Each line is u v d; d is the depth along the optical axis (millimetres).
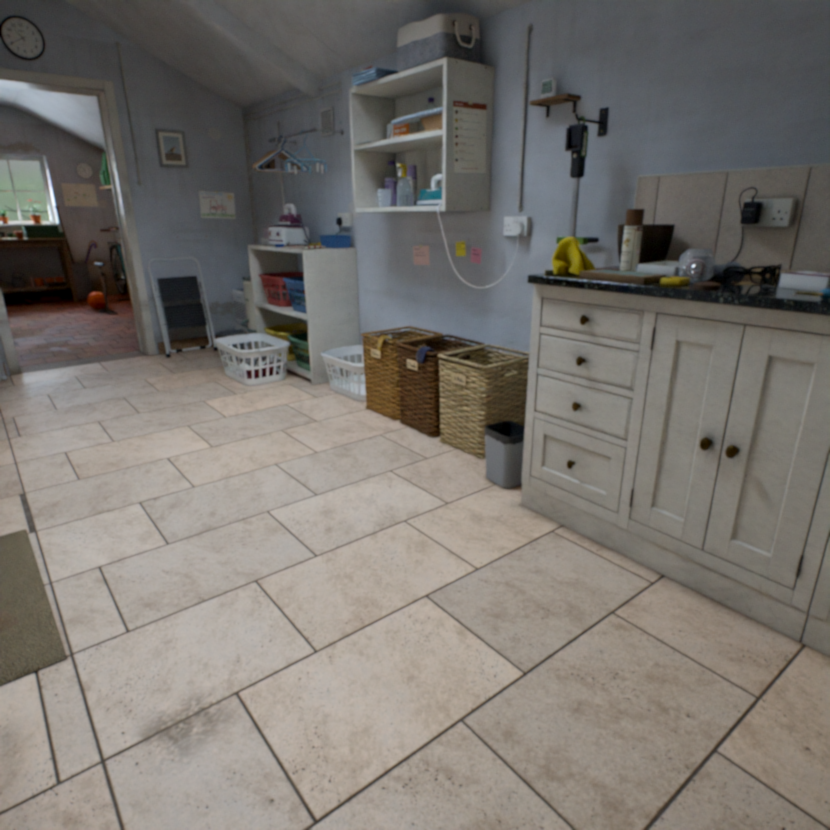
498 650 1511
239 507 2267
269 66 3590
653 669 1443
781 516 1494
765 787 1145
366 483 2462
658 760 1203
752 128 1867
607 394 1840
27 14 3774
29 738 1265
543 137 2503
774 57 1779
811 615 1491
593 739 1252
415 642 1541
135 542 2028
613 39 2168
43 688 1400
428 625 1605
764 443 1497
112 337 5533
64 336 5598
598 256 2412
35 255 7963
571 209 2295
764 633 1564
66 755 1225
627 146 2213
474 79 2572
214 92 4594
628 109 2179
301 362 4086
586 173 2376
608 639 1546
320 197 4071
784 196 1828
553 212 2543
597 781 1159
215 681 1417
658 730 1273
